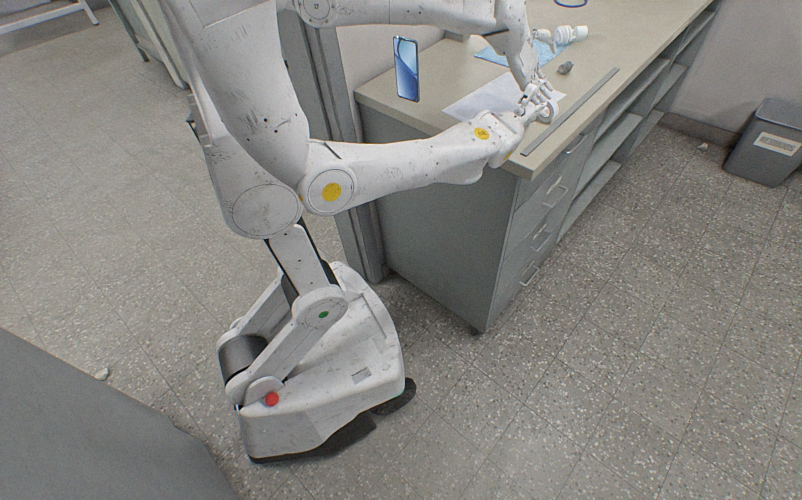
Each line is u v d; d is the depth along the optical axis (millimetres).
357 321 1418
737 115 2272
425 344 1670
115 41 3970
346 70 1104
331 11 720
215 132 606
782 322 1651
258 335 1271
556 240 1779
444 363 1612
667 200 2142
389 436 1443
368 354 1251
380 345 1293
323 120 1210
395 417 1485
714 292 1760
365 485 1346
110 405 1004
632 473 1328
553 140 951
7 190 2497
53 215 2321
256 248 2071
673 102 2453
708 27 2102
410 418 1480
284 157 479
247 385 1140
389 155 593
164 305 1868
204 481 1181
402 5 711
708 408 1448
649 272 1847
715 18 2077
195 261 2035
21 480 562
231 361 1167
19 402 690
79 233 2212
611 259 1906
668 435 1397
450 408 1496
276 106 435
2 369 719
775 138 2000
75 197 2418
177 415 1532
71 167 2621
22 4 4881
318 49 1022
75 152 2732
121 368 1671
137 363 1682
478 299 1450
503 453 1388
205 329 1772
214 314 1821
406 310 1782
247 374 1134
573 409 1471
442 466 1371
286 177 508
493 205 1066
